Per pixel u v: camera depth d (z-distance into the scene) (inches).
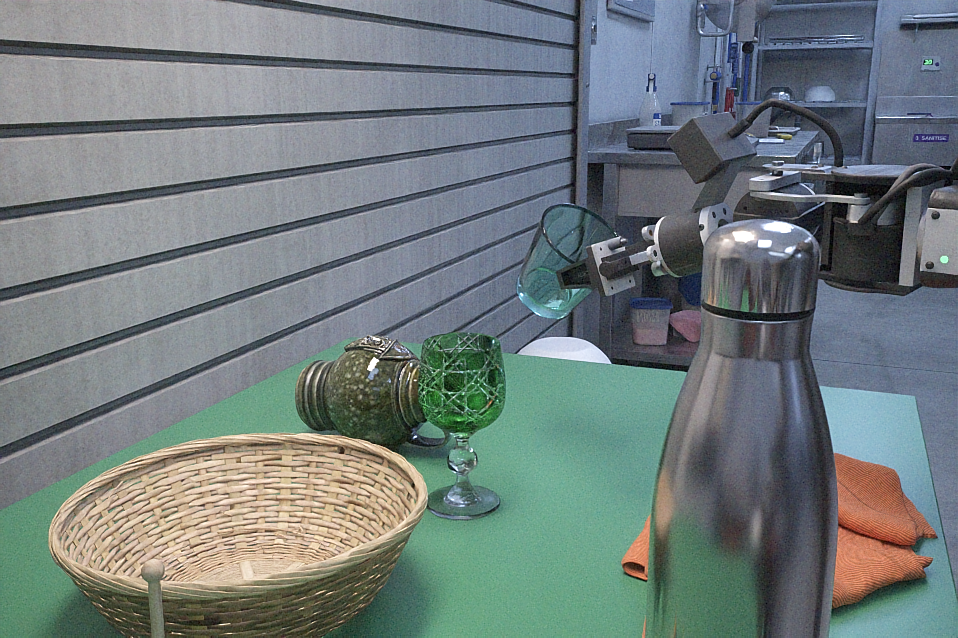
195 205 43.88
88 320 38.30
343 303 57.77
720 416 14.78
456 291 74.69
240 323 47.98
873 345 158.02
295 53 50.53
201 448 29.35
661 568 15.86
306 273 54.20
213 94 44.42
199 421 40.26
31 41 34.60
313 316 54.60
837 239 27.88
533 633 24.50
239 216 47.12
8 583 27.19
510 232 85.55
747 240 14.35
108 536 26.29
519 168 86.34
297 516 29.46
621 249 31.96
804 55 263.31
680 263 31.56
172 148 42.08
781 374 14.59
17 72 34.12
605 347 117.40
